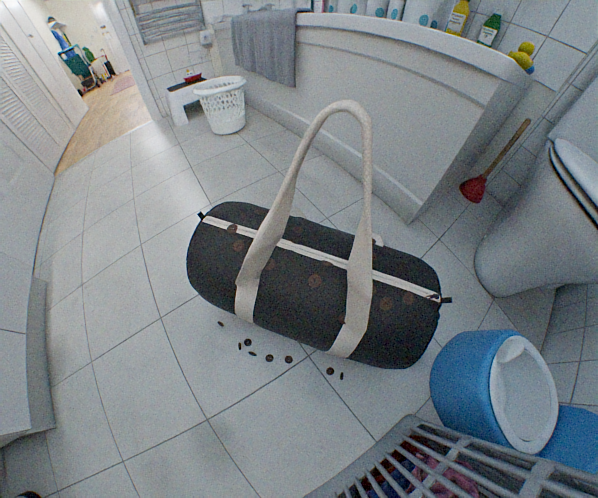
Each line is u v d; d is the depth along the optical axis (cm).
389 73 38.4
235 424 36.1
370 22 30.6
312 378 42.3
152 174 79.1
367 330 28.4
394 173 57.3
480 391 26.4
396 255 33.5
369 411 38.0
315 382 41.9
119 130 112.6
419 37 25.9
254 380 41.7
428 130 40.1
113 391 36.0
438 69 28.4
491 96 23.6
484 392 25.7
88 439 27.8
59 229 63.2
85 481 21.8
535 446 17.4
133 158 88.0
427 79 32.2
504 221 47.3
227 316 49.3
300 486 29.0
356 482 24.5
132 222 64.6
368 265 17.9
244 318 36.3
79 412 30.9
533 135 47.6
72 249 57.8
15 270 34.3
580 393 20.2
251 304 32.2
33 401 25.2
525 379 29.0
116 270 54.3
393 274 29.6
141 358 41.7
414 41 27.2
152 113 106.1
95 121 136.8
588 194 16.0
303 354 45.2
